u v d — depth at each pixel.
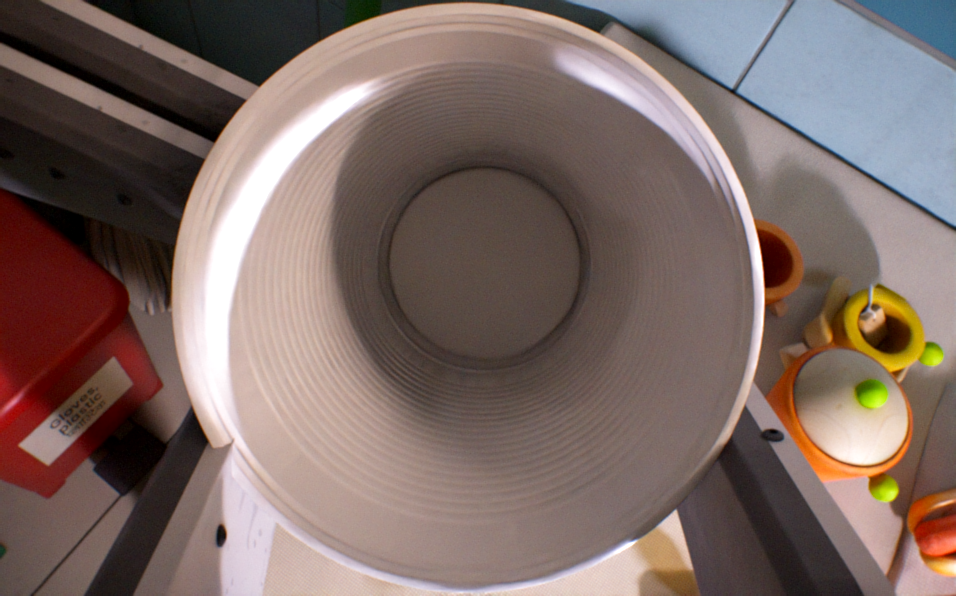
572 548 0.105
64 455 1.102
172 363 1.297
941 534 0.470
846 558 0.082
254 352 0.116
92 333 0.946
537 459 0.132
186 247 0.101
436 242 0.181
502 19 0.099
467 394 0.166
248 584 0.108
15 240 0.974
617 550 0.103
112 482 1.173
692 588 0.480
